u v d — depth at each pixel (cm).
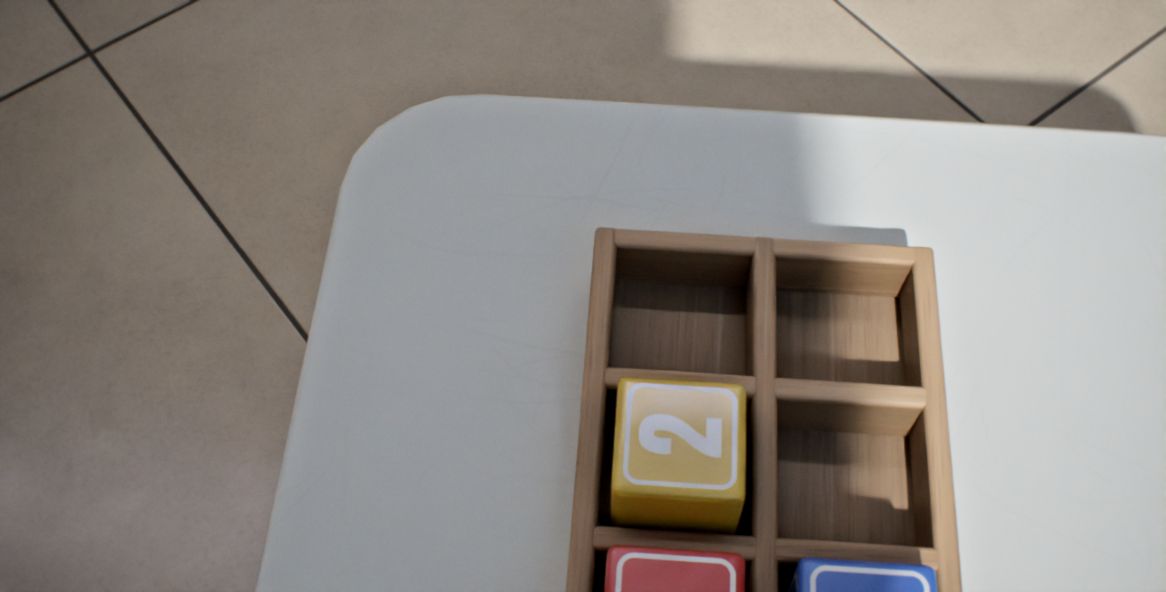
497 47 121.0
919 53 120.8
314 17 122.9
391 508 42.6
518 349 45.8
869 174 50.1
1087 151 50.7
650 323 45.7
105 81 118.6
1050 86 118.8
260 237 109.3
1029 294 47.2
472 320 46.5
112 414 100.4
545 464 43.5
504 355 45.7
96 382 101.9
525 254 48.0
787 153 50.6
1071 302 47.0
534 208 49.1
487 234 48.5
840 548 38.8
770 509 39.4
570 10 123.5
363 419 44.3
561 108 51.7
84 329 104.4
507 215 48.9
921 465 41.2
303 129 115.6
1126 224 48.9
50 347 103.5
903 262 44.4
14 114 116.4
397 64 119.8
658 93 118.0
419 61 120.0
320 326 46.3
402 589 41.1
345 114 116.5
